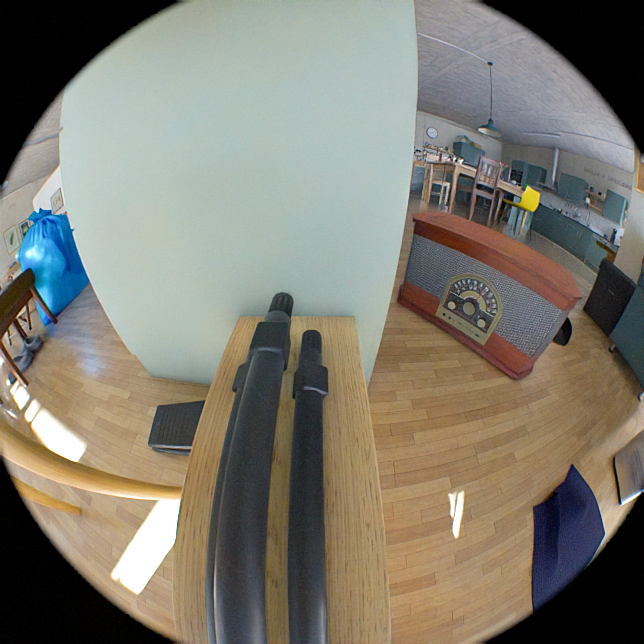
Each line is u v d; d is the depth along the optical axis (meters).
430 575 0.127
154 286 0.233
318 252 0.221
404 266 0.830
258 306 0.263
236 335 0.243
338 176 0.170
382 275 0.240
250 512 0.062
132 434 0.263
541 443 0.251
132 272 0.214
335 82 0.107
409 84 0.102
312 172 0.167
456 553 0.146
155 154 0.127
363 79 0.104
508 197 3.423
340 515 0.107
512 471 0.229
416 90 0.106
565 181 2.417
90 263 0.189
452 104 3.076
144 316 0.265
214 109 0.112
